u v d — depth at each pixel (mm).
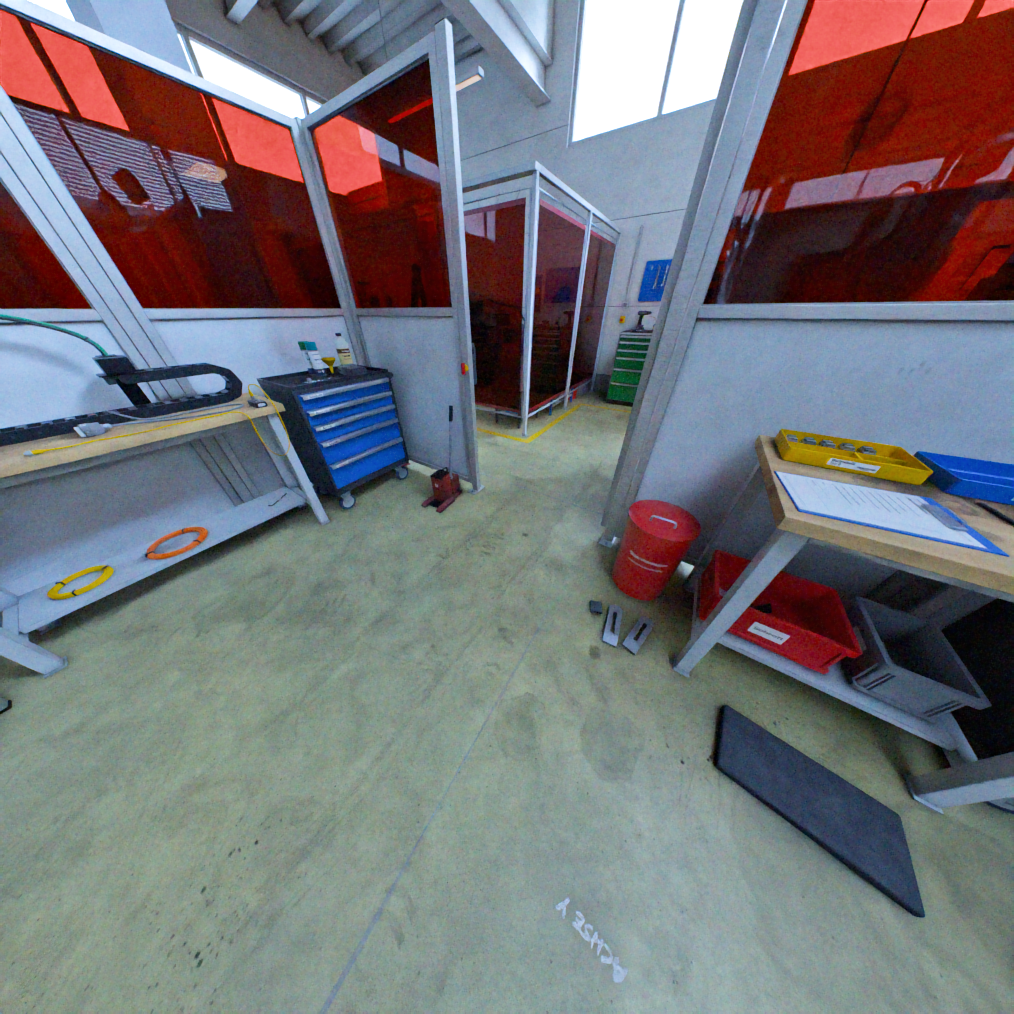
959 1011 594
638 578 1360
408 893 717
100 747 961
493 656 1206
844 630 931
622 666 1169
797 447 934
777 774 872
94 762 929
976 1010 594
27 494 1247
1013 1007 597
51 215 1095
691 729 993
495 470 2596
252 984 622
